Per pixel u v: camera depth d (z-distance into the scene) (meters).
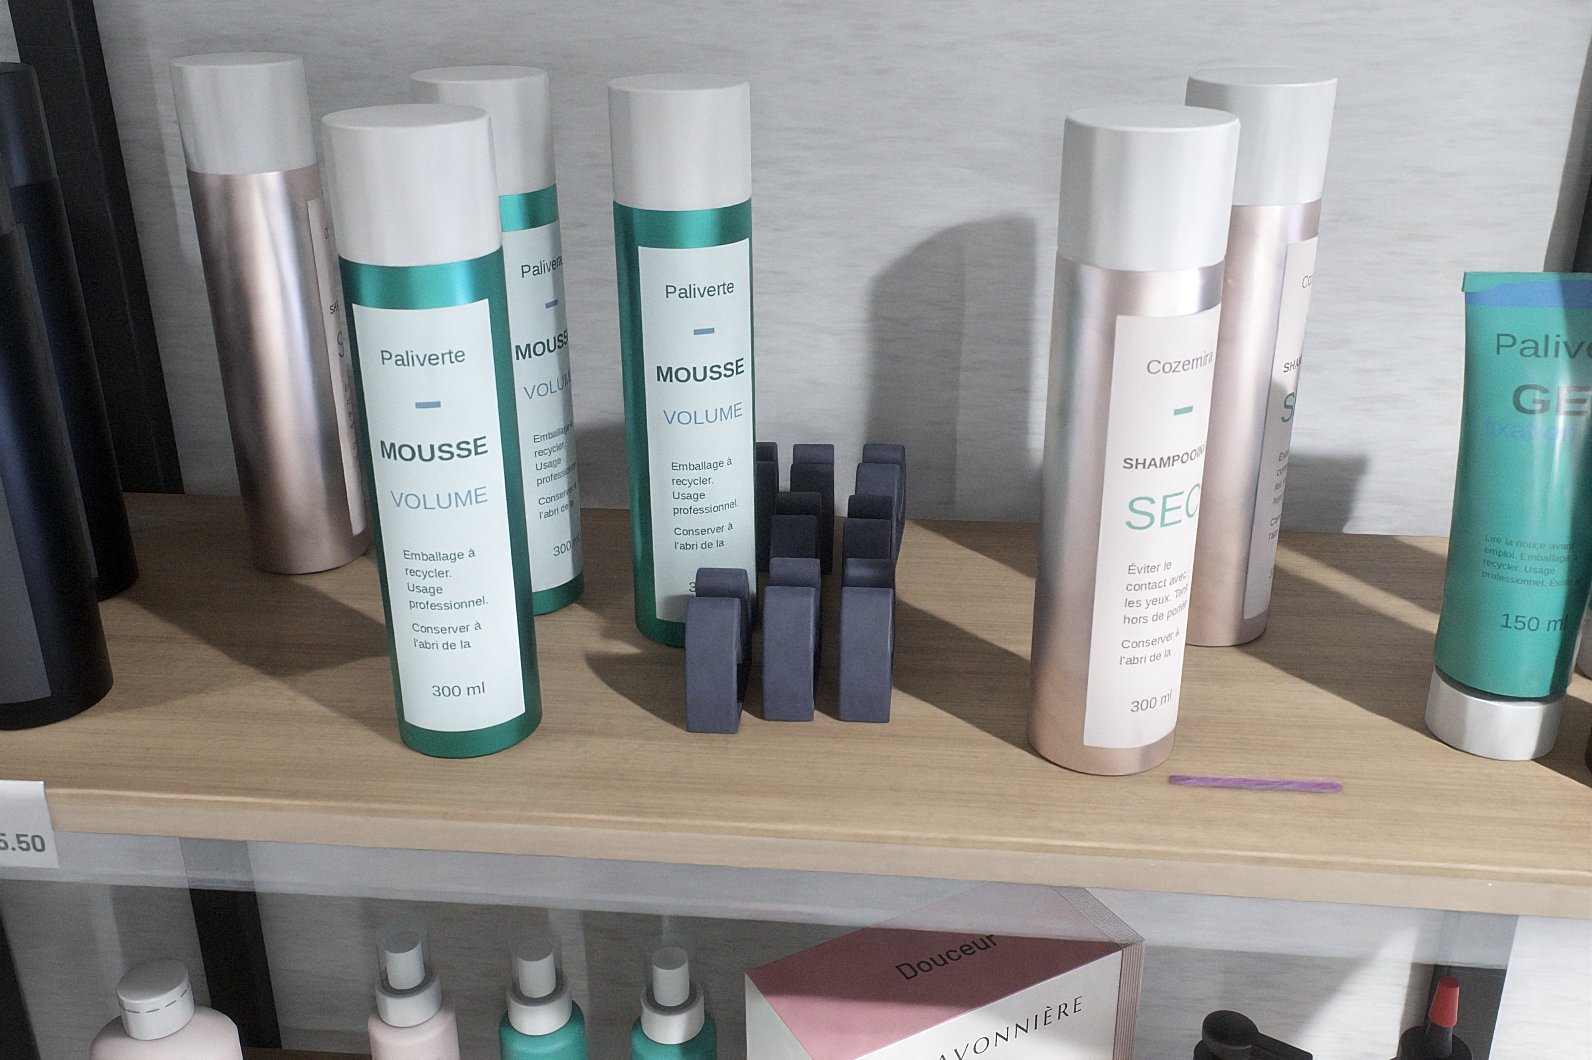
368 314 0.473
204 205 0.615
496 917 0.882
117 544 0.655
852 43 0.670
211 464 0.785
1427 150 0.662
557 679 0.587
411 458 0.488
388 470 0.493
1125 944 0.682
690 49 0.678
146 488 0.772
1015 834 0.490
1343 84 0.655
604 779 0.521
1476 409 0.498
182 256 0.742
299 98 0.615
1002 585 0.662
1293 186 0.536
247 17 0.693
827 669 0.593
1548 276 0.483
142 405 0.754
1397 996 0.838
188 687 0.584
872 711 0.552
